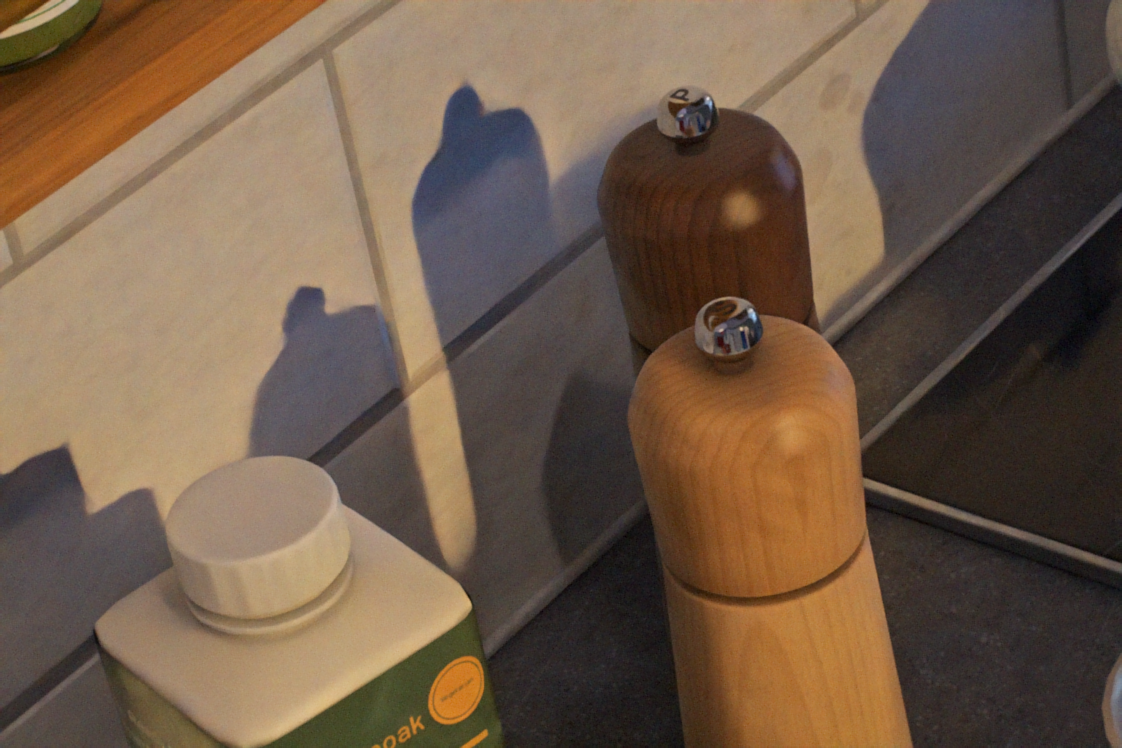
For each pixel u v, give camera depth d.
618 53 0.866
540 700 0.868
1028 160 1.036
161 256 0.754
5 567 0.741
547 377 0.879
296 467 0.683
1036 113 1.040
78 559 0.759
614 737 0.851
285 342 0.794
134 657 0.683
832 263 0.972
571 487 0.900
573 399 0.890
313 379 0.806
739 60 0.909
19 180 0.618
